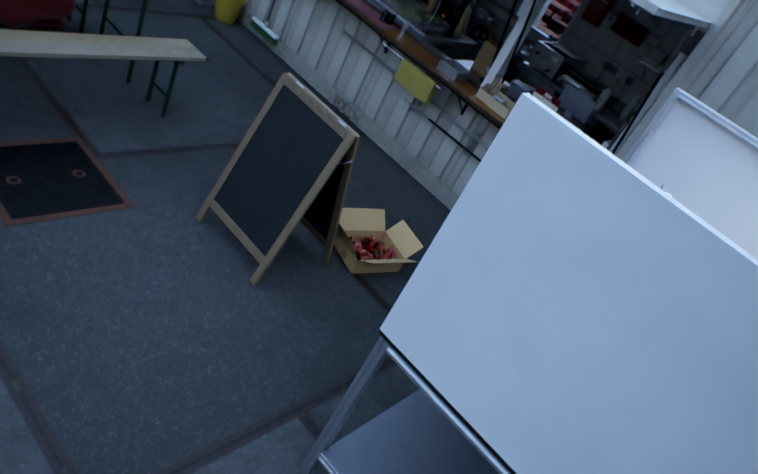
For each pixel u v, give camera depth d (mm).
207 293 3280
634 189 1547
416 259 4368
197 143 4329
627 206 1565
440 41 5322
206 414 2725
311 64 5854
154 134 4193
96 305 2923
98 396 2577
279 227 3386
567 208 1666
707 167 2821
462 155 5002
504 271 1824
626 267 1597
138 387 2686
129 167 3812
